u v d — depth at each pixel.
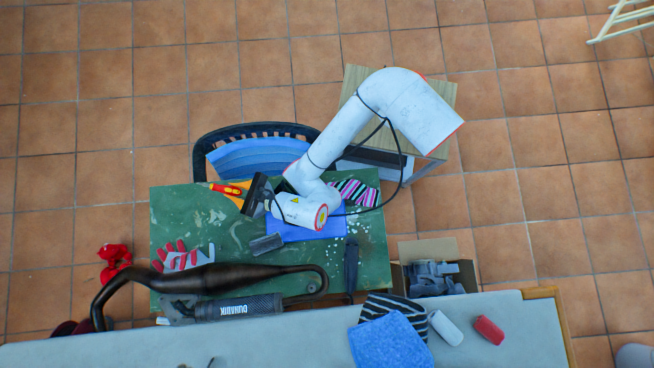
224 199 1.254
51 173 1.955
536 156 2.049
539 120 2.088
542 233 1.970
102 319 1.204
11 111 2.010
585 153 2.060
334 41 2.143
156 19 2.136
